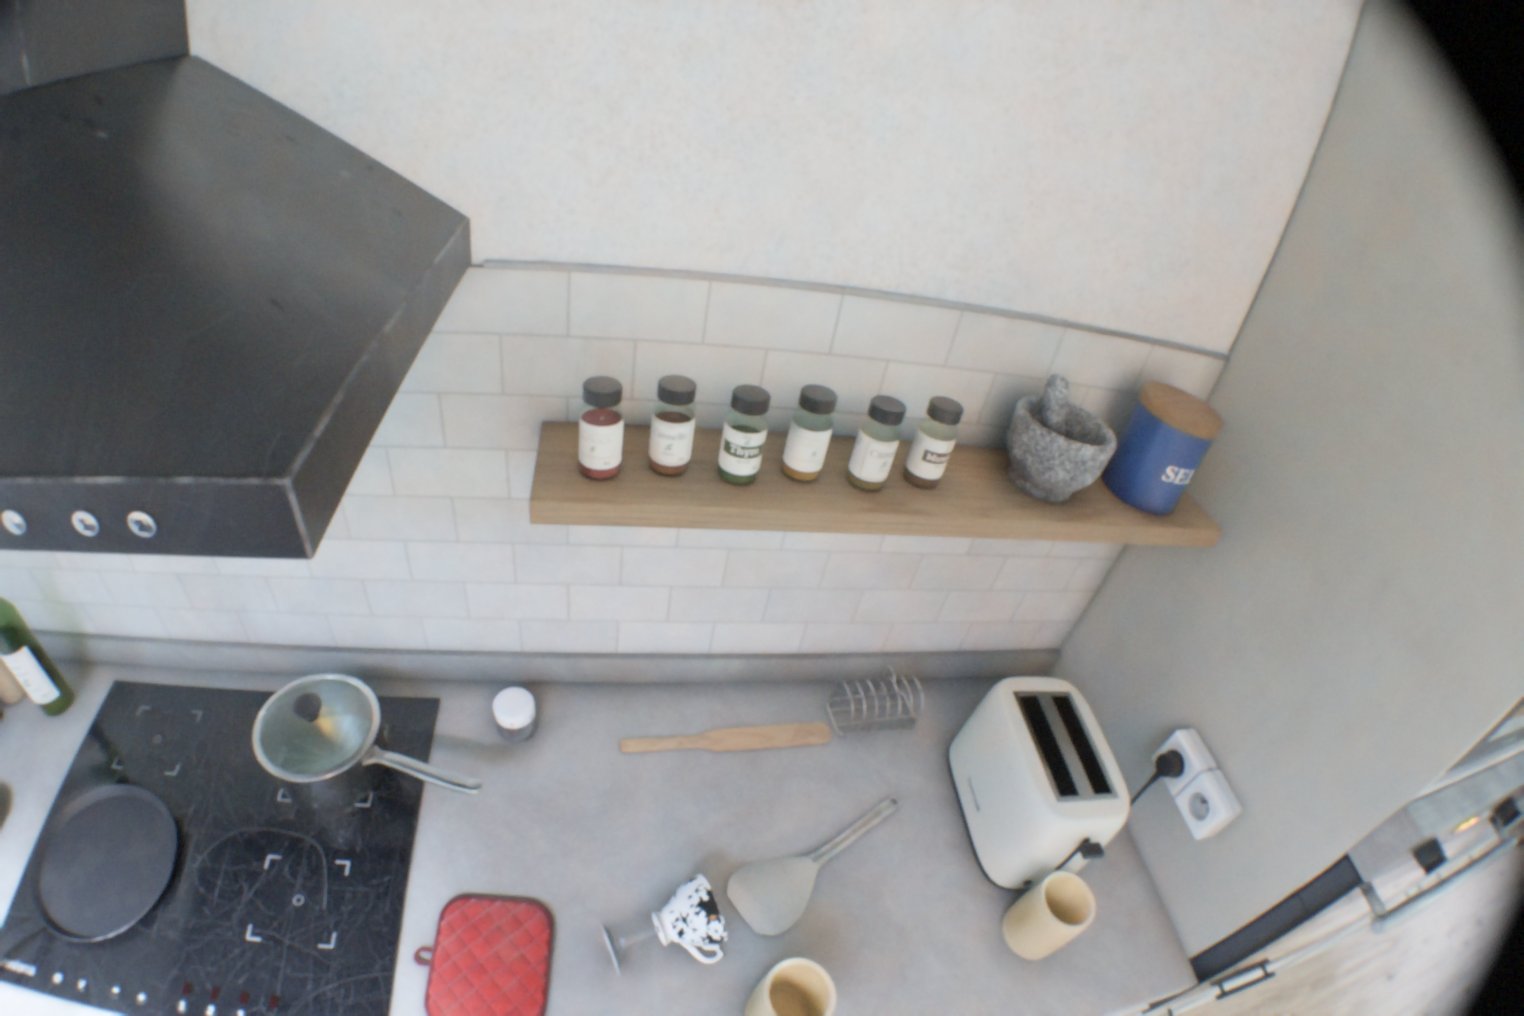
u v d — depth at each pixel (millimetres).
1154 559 957
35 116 289
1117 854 929
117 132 332
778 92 582
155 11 400
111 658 963
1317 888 619
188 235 326
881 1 528
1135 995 755
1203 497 858
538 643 1039
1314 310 652
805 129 607
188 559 863
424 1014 682
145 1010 599
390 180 559
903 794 992
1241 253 706
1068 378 809
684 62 558
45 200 281
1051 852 797
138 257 288
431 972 714
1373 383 579
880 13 536
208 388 278
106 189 297
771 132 607
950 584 1041
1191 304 753
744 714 1080
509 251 661
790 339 749
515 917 781
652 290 698
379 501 838
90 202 285
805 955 794
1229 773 780
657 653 1080
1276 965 1308
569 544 915
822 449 718
